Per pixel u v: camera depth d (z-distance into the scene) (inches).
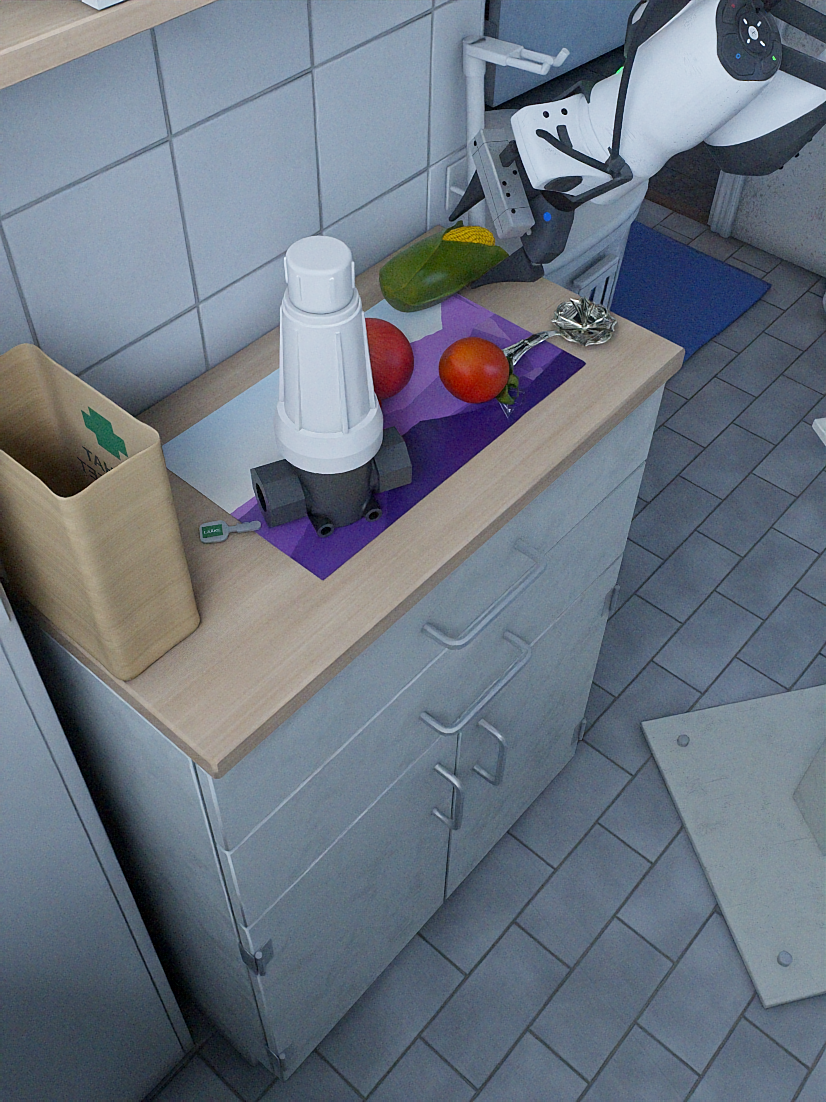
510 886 62.25
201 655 31.52
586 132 35.40
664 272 100.84
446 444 37.43
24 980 39.62
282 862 37.81
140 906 50.57
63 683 35.40
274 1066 51.25
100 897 40.76
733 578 77.49
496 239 62.62
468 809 52.52
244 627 32.20
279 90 35.57
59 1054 44.88
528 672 48.57
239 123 34.97
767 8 32.61
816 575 77.84
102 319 34.76
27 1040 42.15
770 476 84.26
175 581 30.00
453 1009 57.78
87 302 33.94
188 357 38.73
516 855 63.48
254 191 37.02
